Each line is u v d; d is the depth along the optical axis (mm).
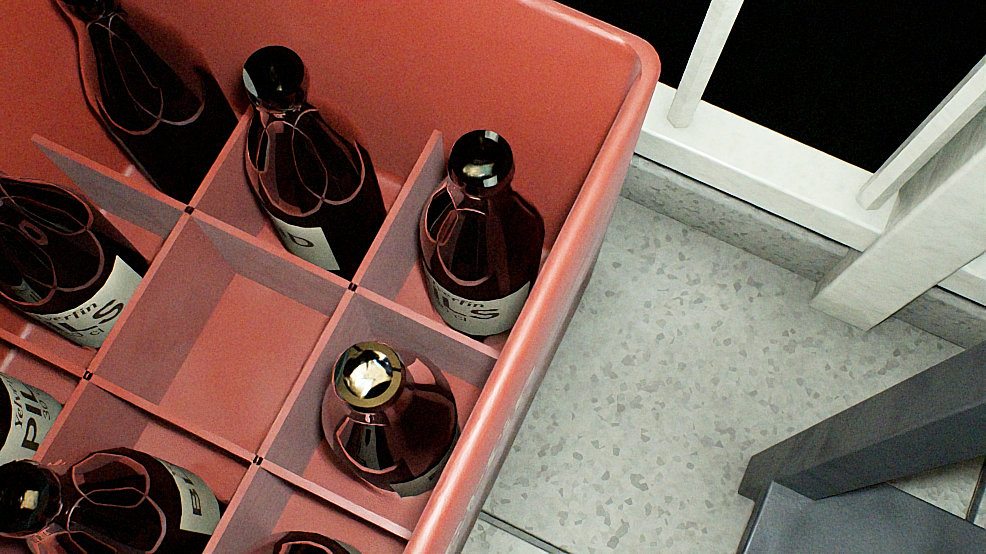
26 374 585
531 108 456
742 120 522
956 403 313
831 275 585
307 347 593
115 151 606
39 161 538
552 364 605
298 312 599
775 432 596
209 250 554
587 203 357
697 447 592
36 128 524
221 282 590
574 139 465
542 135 477
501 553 573
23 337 591
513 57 421
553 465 588
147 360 540
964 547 505
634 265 625
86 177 547
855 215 508
